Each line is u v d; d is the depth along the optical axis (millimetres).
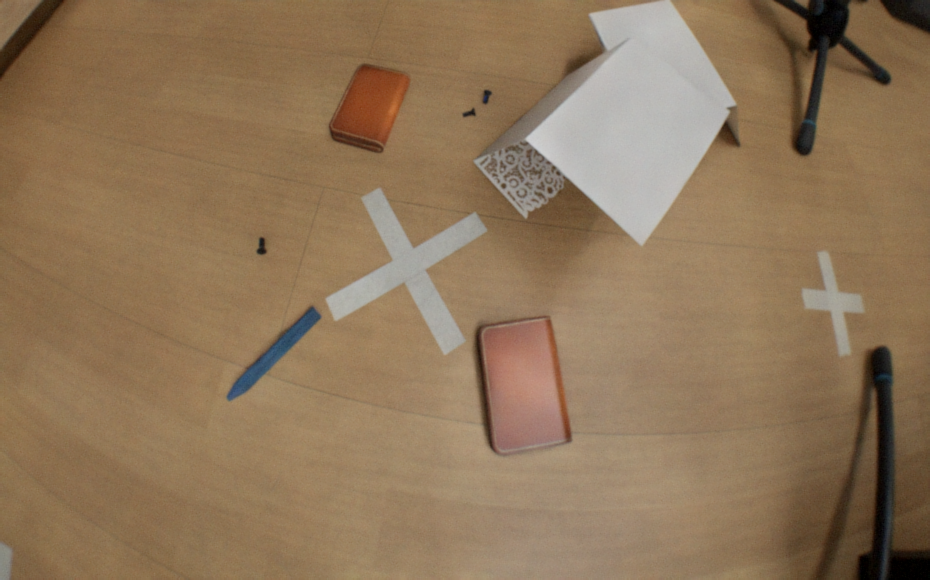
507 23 633
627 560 249
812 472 266
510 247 426
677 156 336
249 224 429
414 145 497
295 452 303
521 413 317
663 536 257
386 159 484
